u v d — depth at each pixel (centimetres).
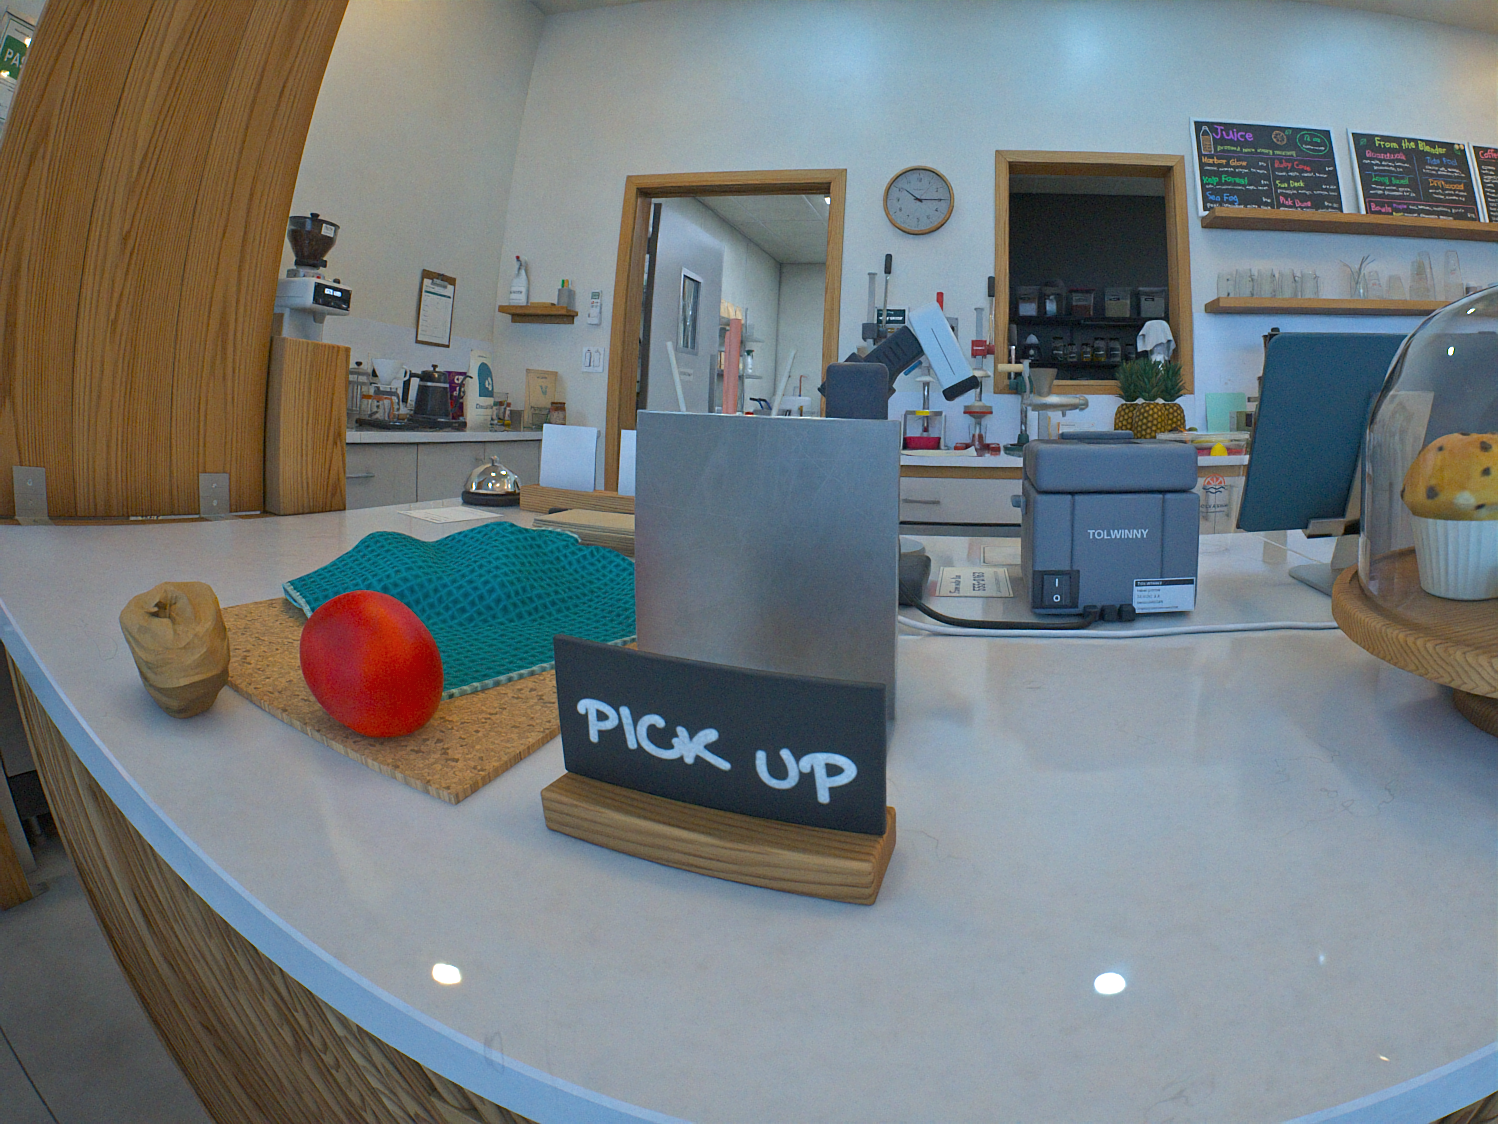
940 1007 11.5
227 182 43.9
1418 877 13.9
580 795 17.3
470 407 231.4
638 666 18.8
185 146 37.8
